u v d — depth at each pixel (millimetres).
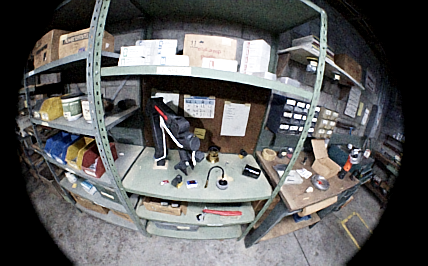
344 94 809
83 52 279
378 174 1120
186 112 857
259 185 694
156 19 610
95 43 275
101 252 492
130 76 747
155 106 604
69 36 257
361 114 995
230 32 683
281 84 382
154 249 723
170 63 396
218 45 547
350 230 652
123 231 788
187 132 568
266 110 863
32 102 624
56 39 257
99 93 348
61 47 258
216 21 648
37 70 233
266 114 917
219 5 472
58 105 425
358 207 927
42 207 441
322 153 825
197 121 887
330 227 833
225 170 812
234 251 801
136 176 631
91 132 405
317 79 373
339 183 600
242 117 894
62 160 473
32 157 608
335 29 613
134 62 388
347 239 562
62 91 664
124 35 624
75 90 716
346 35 617
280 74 758
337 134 1069
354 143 1188
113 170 482
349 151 892
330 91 862
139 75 709
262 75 437
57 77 591
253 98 845
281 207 587
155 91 786
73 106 432
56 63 261
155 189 579
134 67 334
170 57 388
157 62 389
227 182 669
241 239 925
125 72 336
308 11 310
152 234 787
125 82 763
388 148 972
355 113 966
